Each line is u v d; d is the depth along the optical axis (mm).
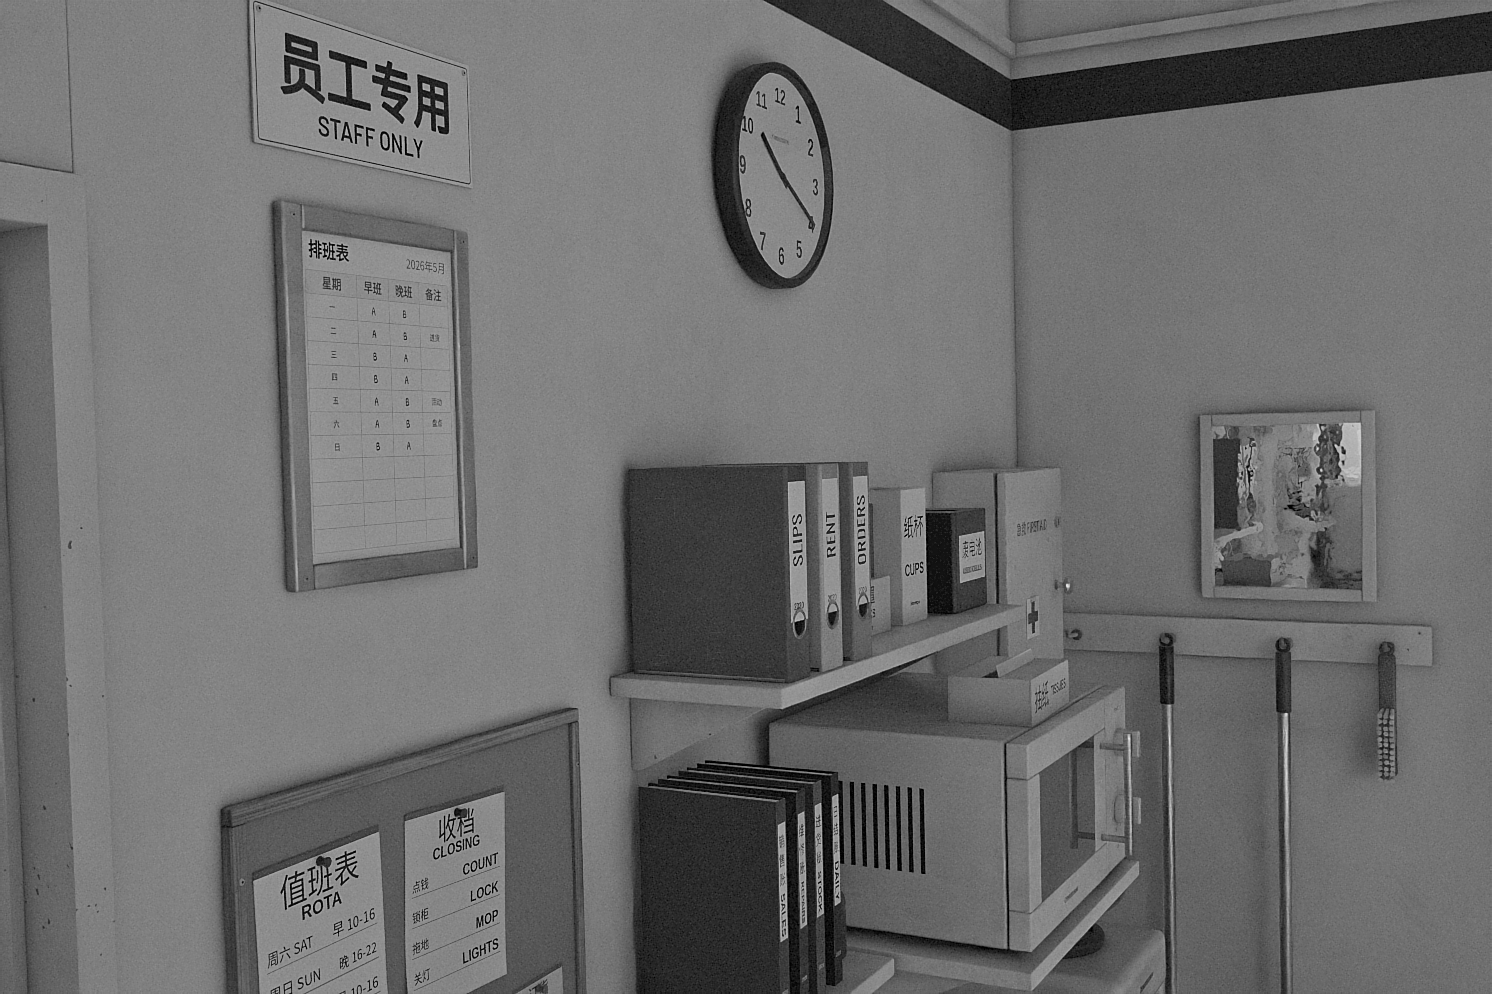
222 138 1200
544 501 1579
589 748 1651
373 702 1350
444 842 1419
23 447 1070
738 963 1652
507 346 1524
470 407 1452
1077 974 2372
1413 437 2610
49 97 1062
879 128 2363
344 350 1309
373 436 1341
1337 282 2658
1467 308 2560
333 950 1290
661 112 1788
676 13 1819
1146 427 2832
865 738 1898
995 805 1818
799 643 1633
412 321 1387
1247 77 2715
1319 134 2662
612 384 1693
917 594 2115
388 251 1359
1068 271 2890
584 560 1643
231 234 1208
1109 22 2831
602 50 1678
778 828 1624
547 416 1584
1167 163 2791
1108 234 2850
